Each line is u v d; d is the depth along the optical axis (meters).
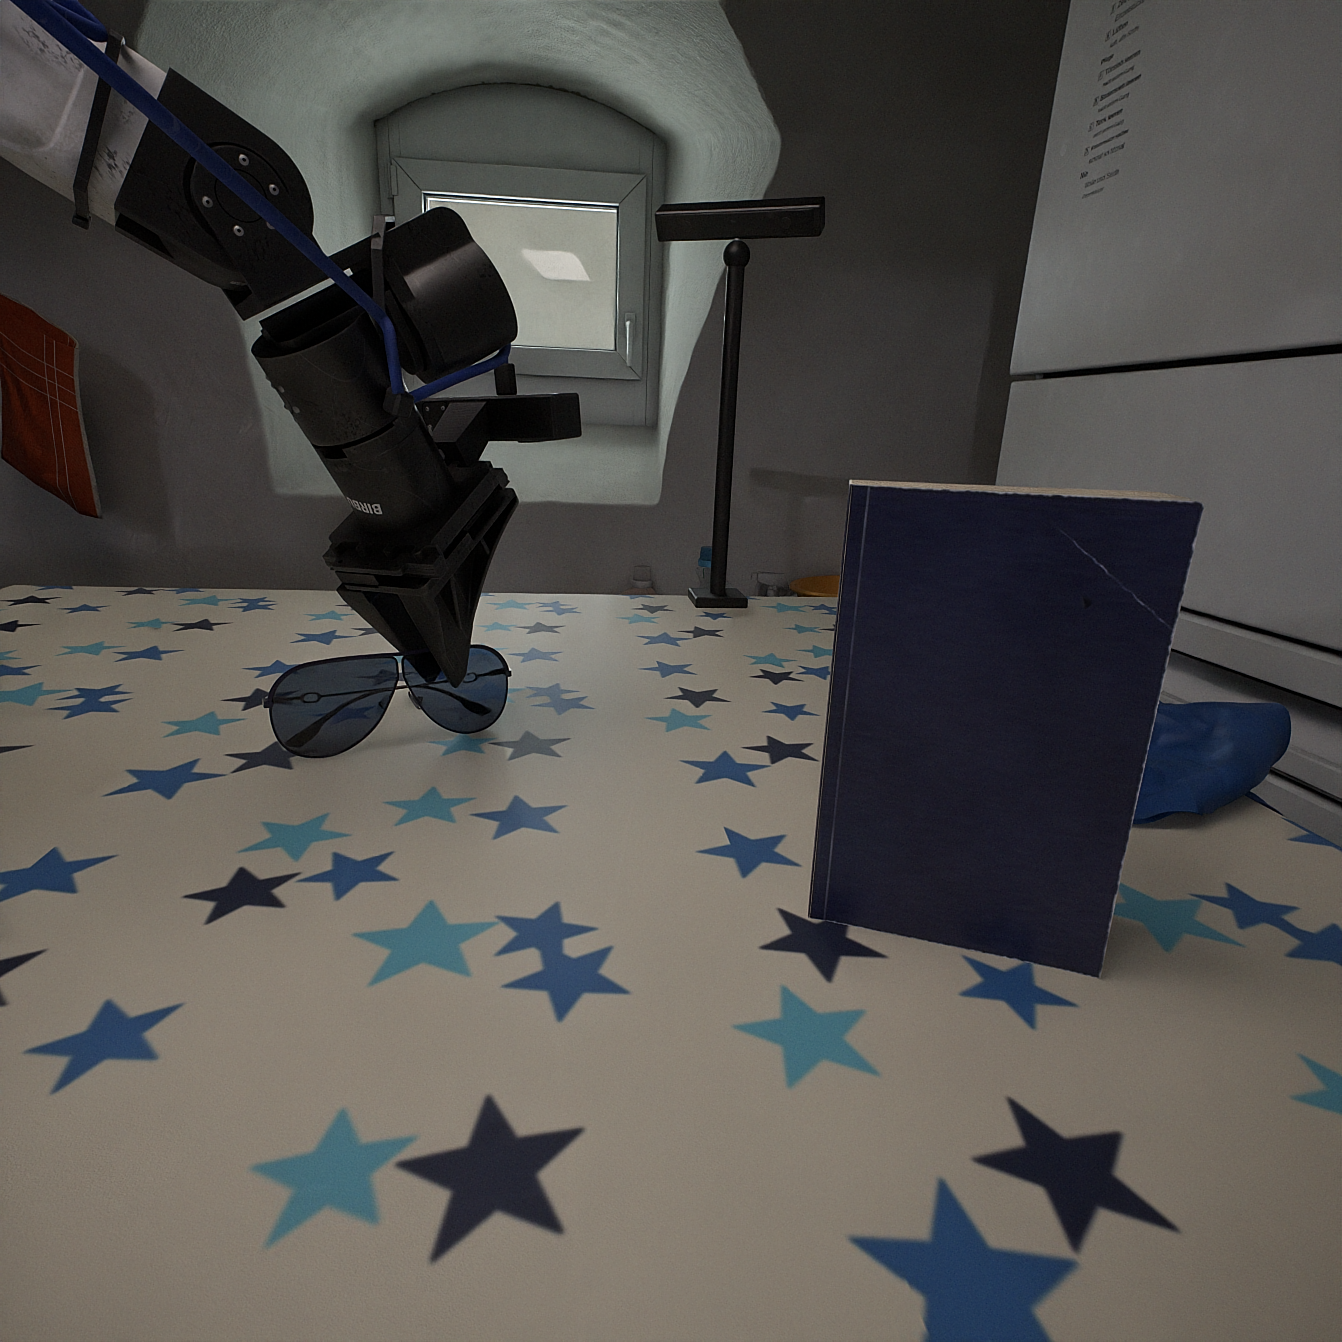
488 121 2.283
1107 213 0.798
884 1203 0.225
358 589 0.470
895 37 1.555
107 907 0.343
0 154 0.350
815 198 0.826
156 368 1.937
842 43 1.561
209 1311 0.194
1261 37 0.641
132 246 1.808
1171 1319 0.202
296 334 0.392
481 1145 0.237
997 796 0.315
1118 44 0.788
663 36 1.742
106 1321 0.193
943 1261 0.211
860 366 2.011
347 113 2.141
